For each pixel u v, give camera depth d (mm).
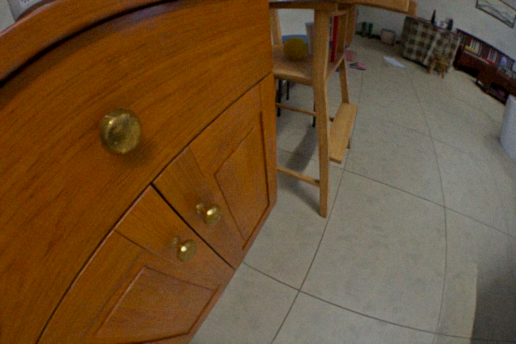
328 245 645
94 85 96
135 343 200
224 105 241
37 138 70
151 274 211
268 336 464
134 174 154
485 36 1352
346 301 500
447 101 1252
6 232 54
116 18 86
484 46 1505
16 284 55
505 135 716
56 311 87
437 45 1553
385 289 492
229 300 557
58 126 82
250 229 531
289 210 764
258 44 255
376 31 2990
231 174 327
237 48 218
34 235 75
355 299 498
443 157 820
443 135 942
